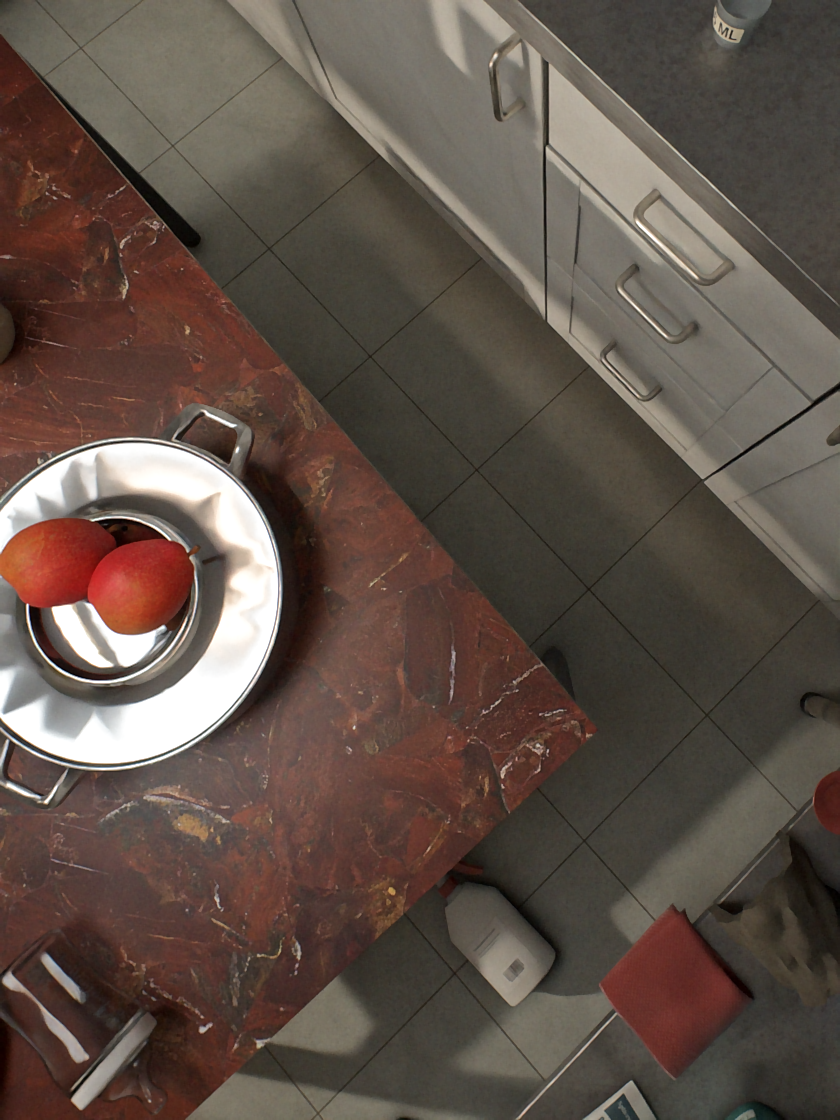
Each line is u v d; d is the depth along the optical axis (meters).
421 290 1.530
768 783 1.374
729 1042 1.107
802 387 0.791
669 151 0.599
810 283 0.579
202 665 0.671
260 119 1.592
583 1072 1.100
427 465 1.470
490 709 0.722
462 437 1.479
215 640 0.675
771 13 0.612
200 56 1.617
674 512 1.455
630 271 0.889
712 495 1.461
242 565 0.686
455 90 0.940
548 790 1.371
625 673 1.405
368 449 1.475
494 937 1.265
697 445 1.227
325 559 0.746
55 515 0.693
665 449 1.476
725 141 0.593
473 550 1.443
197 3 1.638
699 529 1.450
